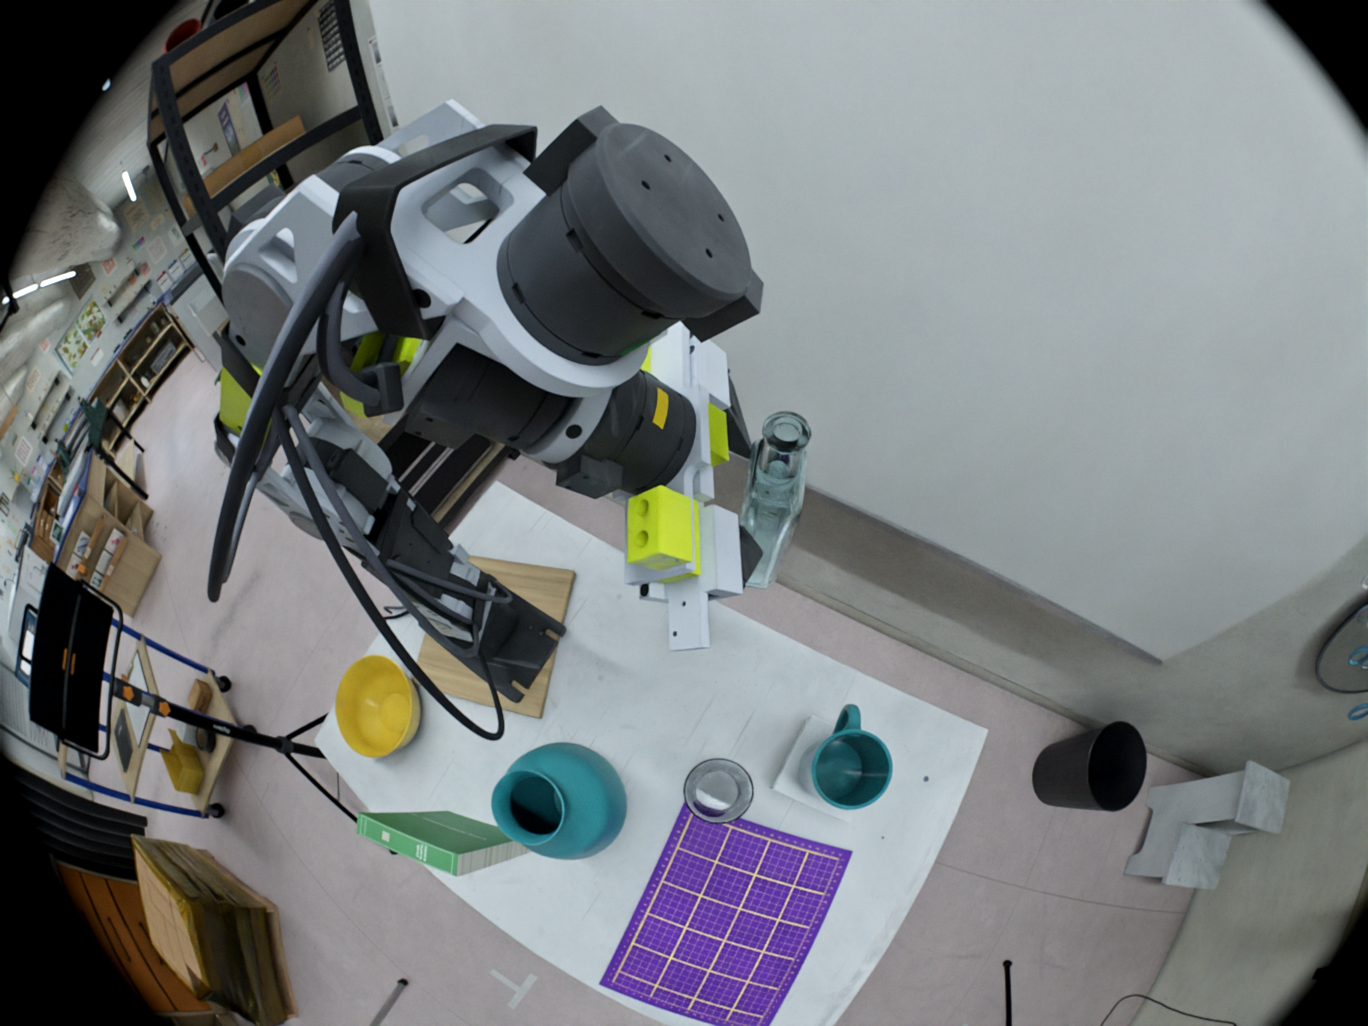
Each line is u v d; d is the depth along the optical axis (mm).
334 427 255
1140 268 248
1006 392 436
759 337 564
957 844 1019
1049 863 940
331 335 80
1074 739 998
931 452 567
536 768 391
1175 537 412
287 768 1034
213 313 1506
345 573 157
